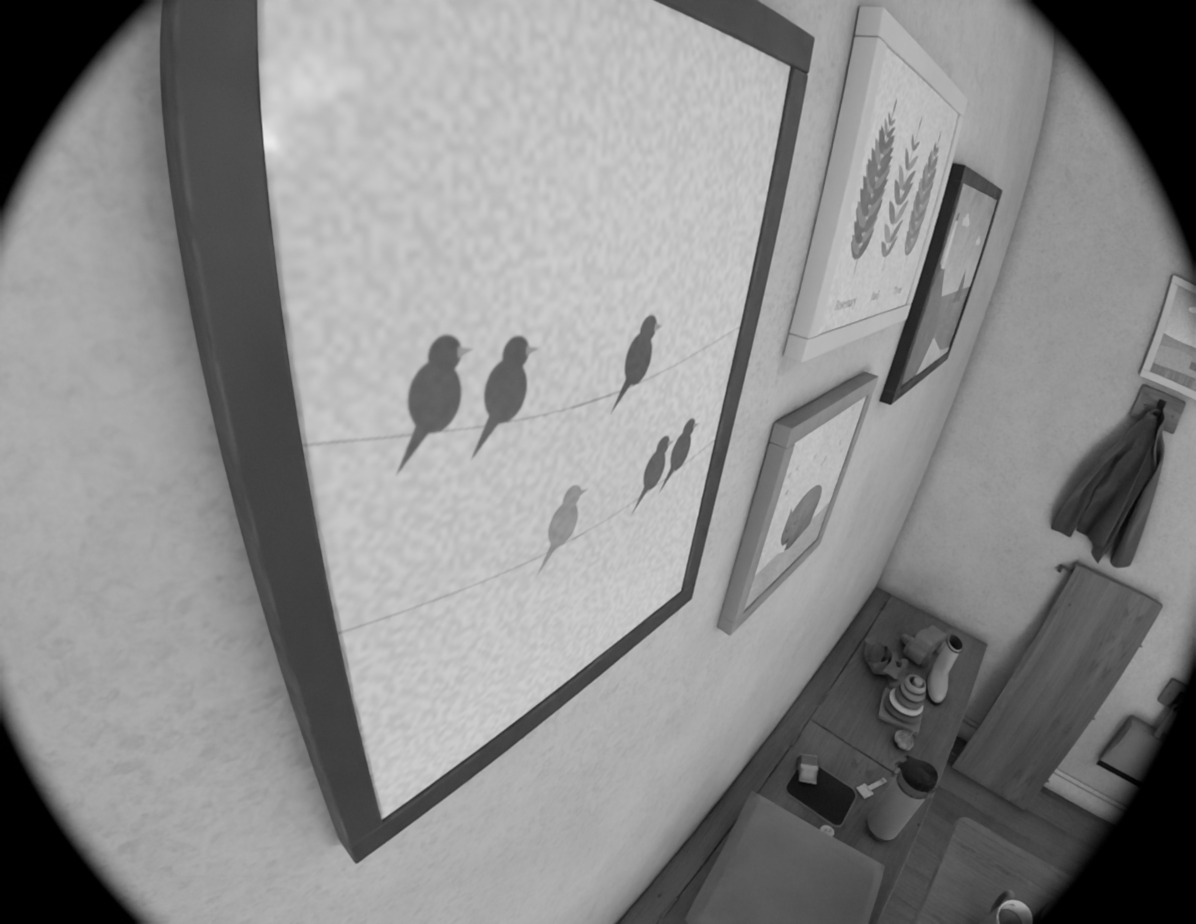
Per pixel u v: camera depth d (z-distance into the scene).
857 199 0.450
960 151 0.722
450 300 0.202
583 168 0.223
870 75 0.378
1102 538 1.439
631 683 0.542
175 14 0.106
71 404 0.139
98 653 0.168
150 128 0.128
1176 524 1.367
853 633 1.891
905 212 0.564
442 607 0.266
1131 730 1.555
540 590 0.324
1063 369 1.502
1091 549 1.568
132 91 0.120
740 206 0.321
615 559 0.378
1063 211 1.379
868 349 0.710
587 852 0.678
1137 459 1.386
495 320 0.221
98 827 0.183
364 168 0.160
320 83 0.141
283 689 0.234
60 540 0.148
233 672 0.212
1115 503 1.430
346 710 0.240
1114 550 1.519
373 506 0.213
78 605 0.158
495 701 0.336
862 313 0.577
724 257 0.329
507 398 0.243
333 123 0.148
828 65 0.367
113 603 0.167
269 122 0.136
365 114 0.154
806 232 0.440
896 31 0.383
